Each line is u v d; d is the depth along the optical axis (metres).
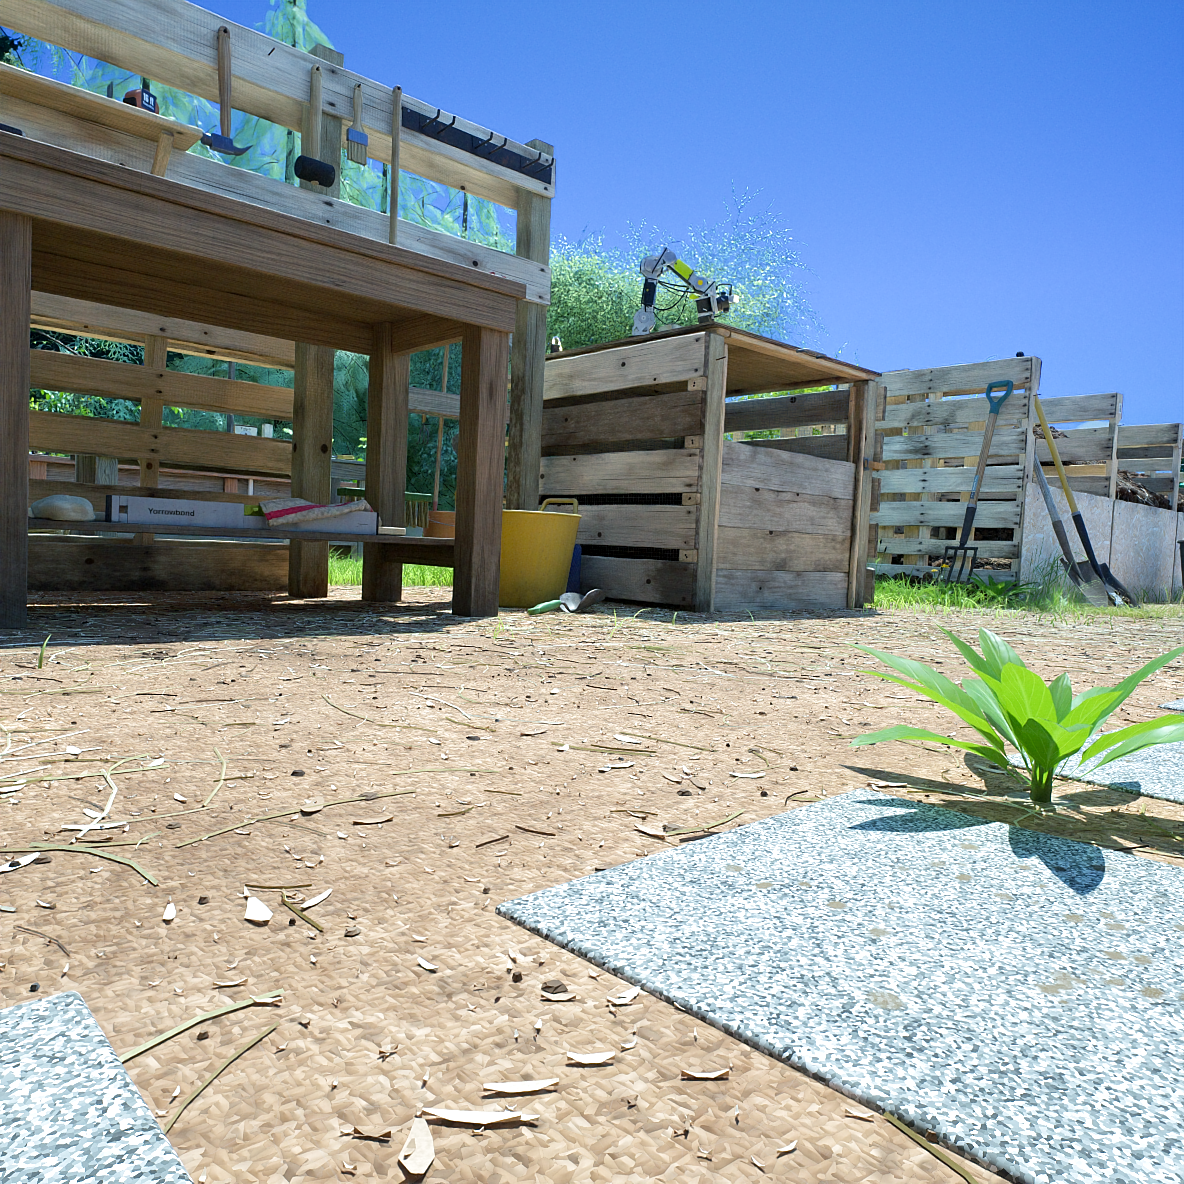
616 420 3.064
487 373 2.255
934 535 5.894
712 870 0.546
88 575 2.530
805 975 0.416
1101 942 0.468
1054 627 2.895
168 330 2.526
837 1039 0.362
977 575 4.271
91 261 2.135
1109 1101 0.328
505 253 3.058
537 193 3.149
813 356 3.146
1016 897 0.525
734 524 2.962
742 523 2.989
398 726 0.929
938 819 0.676
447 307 2.141
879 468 3.479
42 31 2.214
